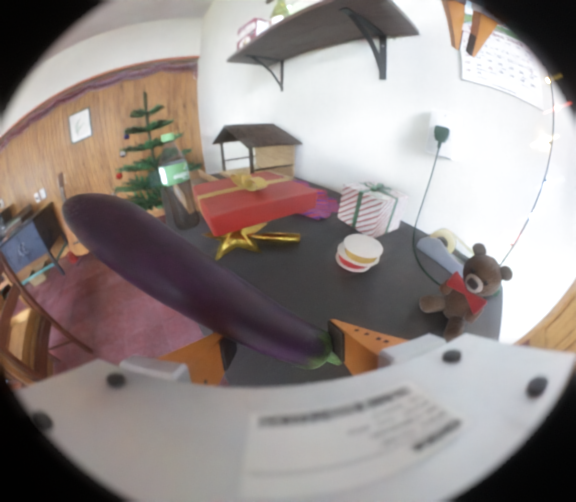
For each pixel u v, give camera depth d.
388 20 0.148
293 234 0.373
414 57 0.224
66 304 0.808
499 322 0.181
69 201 0.059
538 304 0.161
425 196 0.411
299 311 0.249
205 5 0.534
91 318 0.800
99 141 1.131
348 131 0.516
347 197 0.425
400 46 0.226
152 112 0.988
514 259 0.233
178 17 0.603
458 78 0.179
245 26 0.357
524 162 0.149
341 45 0.340
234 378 0.167
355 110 0.457
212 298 0.088
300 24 0.242
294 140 0.637
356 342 0.079
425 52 0.192
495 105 0.145
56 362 0.380
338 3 0.128
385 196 0.366
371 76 0.351
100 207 0.069
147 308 0.979
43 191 0.803
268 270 0.317
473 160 0.264
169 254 0.084
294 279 0.300
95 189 1.362
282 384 0.165
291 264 0.330
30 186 0.622
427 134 0.331
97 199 0.070
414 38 0.179
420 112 0.314
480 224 0.303
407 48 0.217
